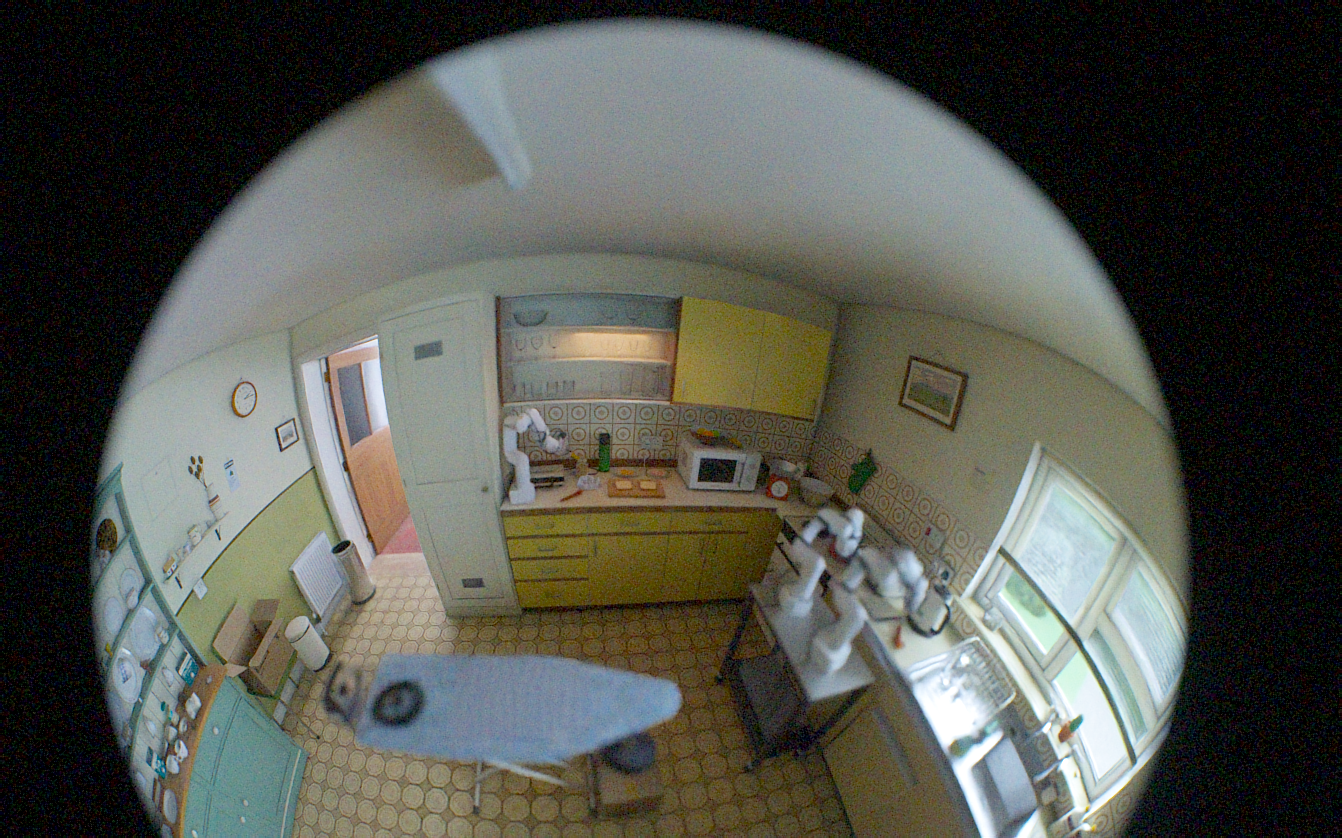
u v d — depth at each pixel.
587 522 2.003
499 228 0.884
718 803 1.453
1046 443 0.608
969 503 1.124
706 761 1.646
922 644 1.170
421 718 0.848
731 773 1.588
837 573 1.554
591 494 1.997
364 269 0.833
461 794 1.353
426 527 1.841
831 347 1.929
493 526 1.921
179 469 0.466
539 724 0.901
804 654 1.255
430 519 1.822
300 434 1.606
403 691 0.907
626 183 0.585
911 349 1.261
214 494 0.777
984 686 0.928
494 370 1.539
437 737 0.812
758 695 1.637
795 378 1.798
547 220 0.880
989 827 0.557
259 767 0.752
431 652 2.042
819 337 1.623
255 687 0.979
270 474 1.343
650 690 1.027
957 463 1.163
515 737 0.858
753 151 0.323
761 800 1.455
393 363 1.217
